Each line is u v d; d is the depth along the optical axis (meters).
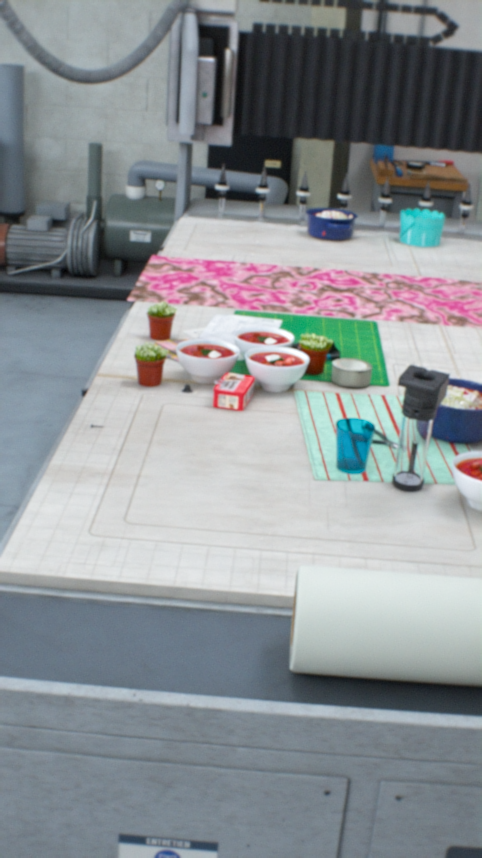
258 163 6.607
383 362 3.059
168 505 2.166
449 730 1.590
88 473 2.276
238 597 1.887
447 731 1.591
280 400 2.740
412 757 1.614
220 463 2.366
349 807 1.658
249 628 1.841
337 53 4.871
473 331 3.412
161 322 3.083
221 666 1.734
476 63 4.844
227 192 6.658
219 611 1.877
